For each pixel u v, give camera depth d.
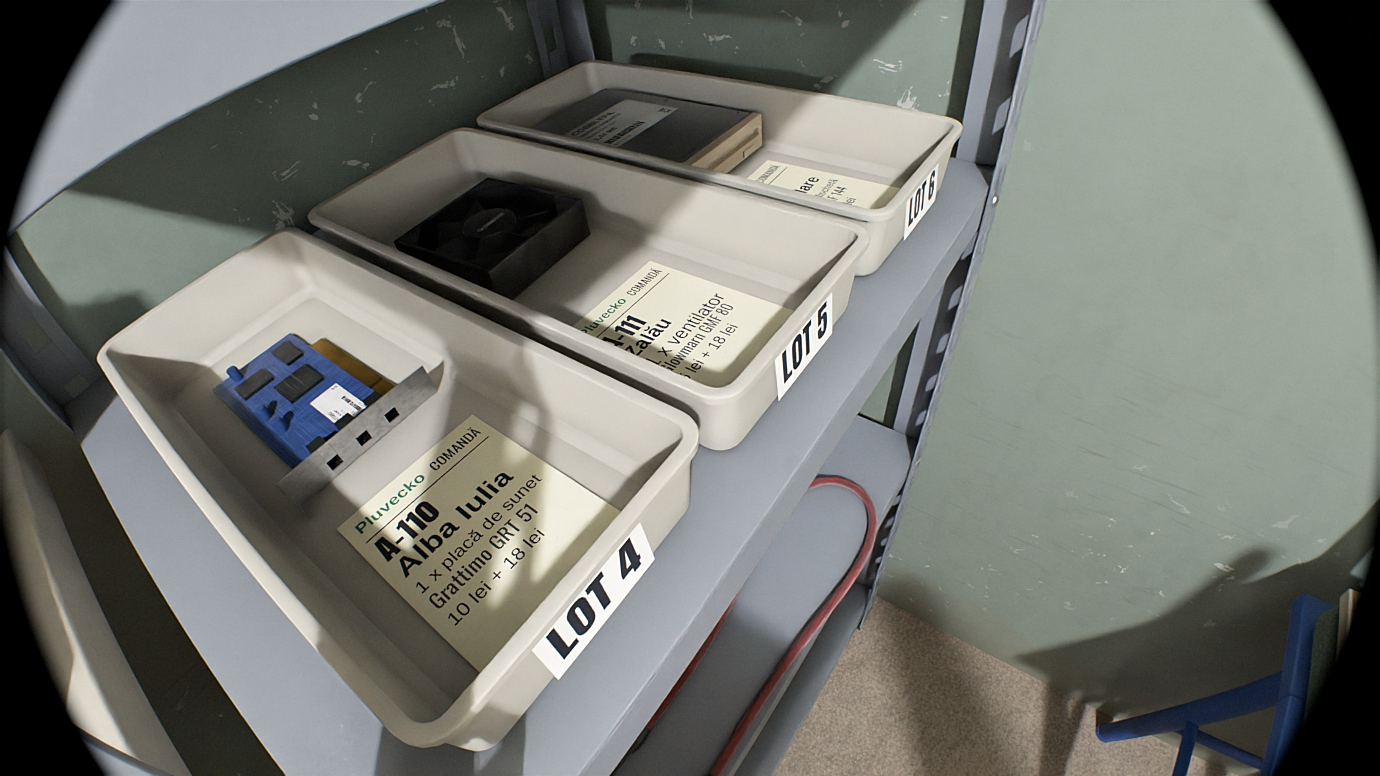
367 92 0.424
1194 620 0.578
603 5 0.525
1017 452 0.587
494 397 0.282
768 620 0.501
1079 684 0.778
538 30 0.510
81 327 0.324
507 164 0.398
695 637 0.216
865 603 0.862
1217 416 0.434
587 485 0.243
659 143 0.392
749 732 0.443
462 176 0.423
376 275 0.290
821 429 0.255
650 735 0.448
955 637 0.890
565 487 0.242
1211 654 0.592
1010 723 0.797
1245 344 0.388
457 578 0.218
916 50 0.402
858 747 0.801
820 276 0.304
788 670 0.472
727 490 0.239
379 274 0.289
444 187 0.414
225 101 0.348
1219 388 0.420
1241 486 0.455
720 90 0.425
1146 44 0.316
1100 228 0.405
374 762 0.179
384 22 0.054
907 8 0.386
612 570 0.190
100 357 0.271
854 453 0.608
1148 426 0.479
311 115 0.398
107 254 0.324
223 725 0.509
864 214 0.285
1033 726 0.789
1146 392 0.461
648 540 0.208
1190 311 0.400
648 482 0.191
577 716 0.186
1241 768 0.674
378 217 0.383
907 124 0.363
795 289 0.315
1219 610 0.549
